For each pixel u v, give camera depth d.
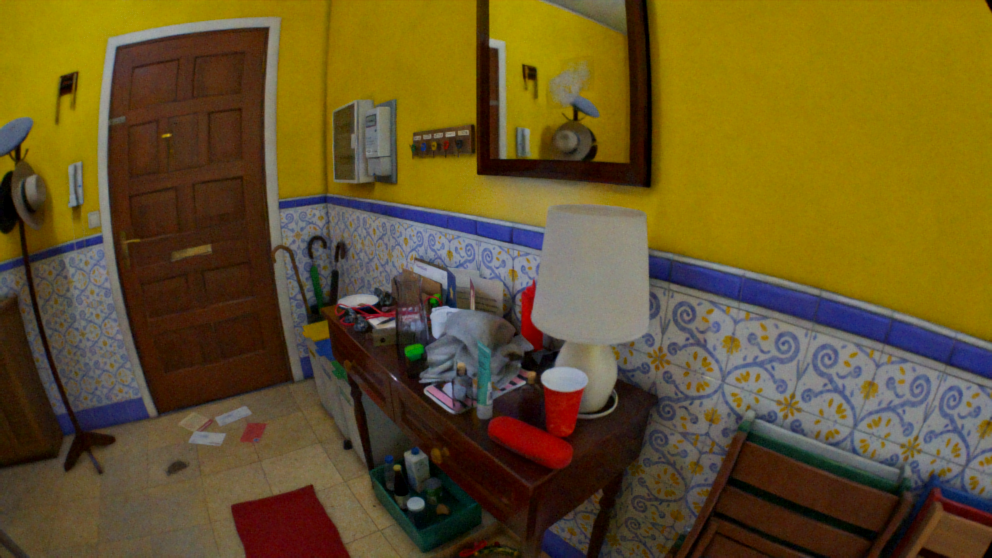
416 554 1.218
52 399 1.194
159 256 1.682
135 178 1.497
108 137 1.314
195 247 1.852
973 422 0.243
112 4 1.030
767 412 0.612
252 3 1.639
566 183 0.922
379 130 1.474
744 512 0.547
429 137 1.296
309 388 2.289
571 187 0.913
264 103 1.890
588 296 0.642
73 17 0.870
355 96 1.765
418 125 1.367
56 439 1.119
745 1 0.495
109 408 1.510
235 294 2.031
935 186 0.309
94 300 1.416
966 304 0.278
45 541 0.576
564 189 0.930
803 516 0.457
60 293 1.238
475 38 1.058
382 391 1.033
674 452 0.789
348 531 1.290
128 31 1.184
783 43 0.471
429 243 1.419
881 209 0.407
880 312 0.422
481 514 1.367
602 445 0.685
